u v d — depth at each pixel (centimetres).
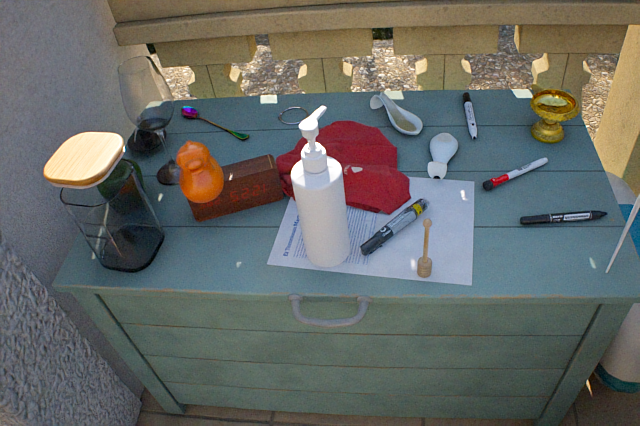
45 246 88.2
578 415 106.7
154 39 104.8
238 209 85.9
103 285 78.2
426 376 92.1
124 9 102.6
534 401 96.4
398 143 93.8
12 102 79.5
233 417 115.9
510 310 74.8
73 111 96.1
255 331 86.2
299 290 73.9
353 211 83.3
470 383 92.7
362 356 88.7
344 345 86.5
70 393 92.1
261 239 81.4
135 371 102.6
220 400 109.7
